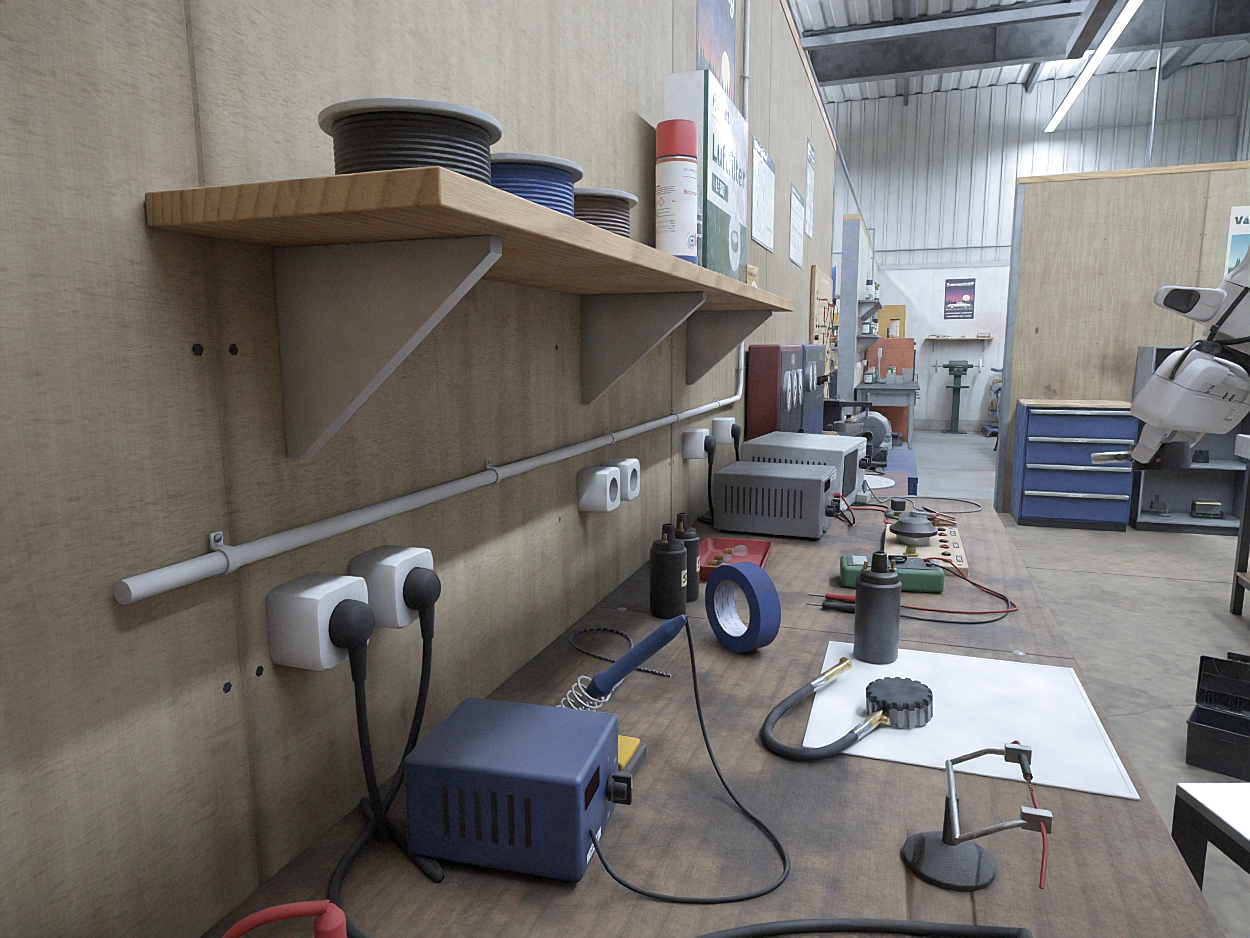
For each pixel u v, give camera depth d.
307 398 0.629
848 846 0.678
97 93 0.483
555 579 1.168
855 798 0.750
